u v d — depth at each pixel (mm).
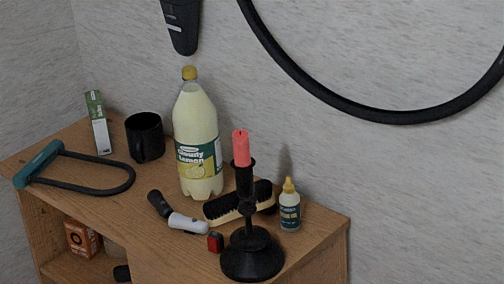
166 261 1785
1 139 2249
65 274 2294
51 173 2096
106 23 2206
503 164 1549
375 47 1631
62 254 2367
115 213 1939
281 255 1748
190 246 1821
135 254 1869
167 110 2194
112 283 2251
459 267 1739
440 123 1605
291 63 1771
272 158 1991
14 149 2291
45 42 2256
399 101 1649
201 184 1924
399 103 1652
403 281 1872
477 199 1626
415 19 1539
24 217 2236
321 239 1810
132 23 2129
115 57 2247
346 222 1858
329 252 1868
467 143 1583
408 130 1667
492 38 1448
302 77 1763
